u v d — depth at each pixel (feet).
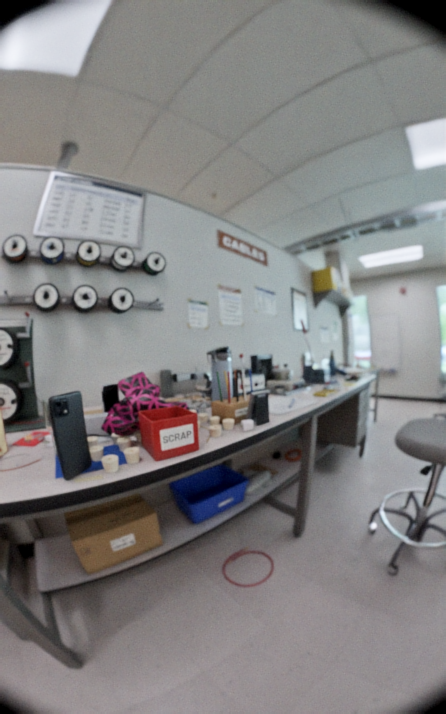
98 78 1.446
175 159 4.362
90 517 2.187
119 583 2.115
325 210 6.606
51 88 1.224
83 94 1.705
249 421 1.981
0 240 1.980
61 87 1.312
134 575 2.329
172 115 2.868
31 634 0.505
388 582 1.653
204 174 5.085
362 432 5.167
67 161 3.040
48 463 1.185
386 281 12.199
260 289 5.757
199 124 3.213
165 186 5.477
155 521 2.463
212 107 2.728
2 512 0.646
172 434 1.444
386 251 8.957
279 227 8.188
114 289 3.320
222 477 4.166
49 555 1.823
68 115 2.085
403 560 1.920
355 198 5.550
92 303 2.812
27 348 2.108
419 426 2.506
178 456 1.473
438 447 1.776
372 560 2.180
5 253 1.896
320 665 0.788
